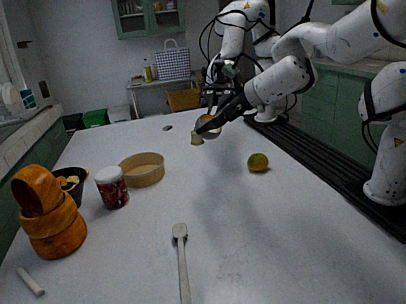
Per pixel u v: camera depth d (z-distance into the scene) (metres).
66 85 3.027
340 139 2.072
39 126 1.232
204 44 3.264
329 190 0.781
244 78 5.242
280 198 0.772
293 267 0.543
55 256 0.611
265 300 0.480
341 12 2.384
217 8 3.108
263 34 1.058
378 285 0.468
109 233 0.703
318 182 0.827
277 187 0.826
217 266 0.570
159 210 0.778
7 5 2.017
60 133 1.598
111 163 1.114
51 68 2.894
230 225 0.688
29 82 2.380
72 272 0.581
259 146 1.121
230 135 1.271
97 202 0.848
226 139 1.230
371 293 0.456
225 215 0.727
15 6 2.190
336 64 1.943
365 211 0.660
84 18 2.765
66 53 2.872
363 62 1.970
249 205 0.757
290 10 3.224
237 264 0.569
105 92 3.195
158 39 3.092
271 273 0.537
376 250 0.549
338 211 0.689
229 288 0.515
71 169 0.877
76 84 3.056
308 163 0.895
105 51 2.987
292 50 0.544
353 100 1.835
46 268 0.595
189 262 0.588
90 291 0.530
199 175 0.945
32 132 1.143
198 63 3.351
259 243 0.619
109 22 2.859
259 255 0.585
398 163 0.572
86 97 3.157
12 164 0.921
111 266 0.594
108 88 3.184
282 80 0.507
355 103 1.822
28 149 1.076
